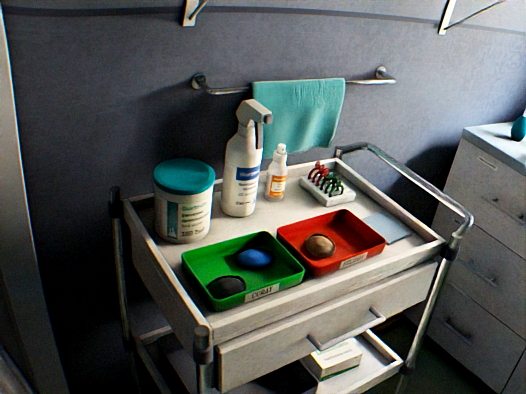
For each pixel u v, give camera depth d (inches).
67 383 35.70
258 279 30.79
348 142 51.16
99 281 34.85
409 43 50.05
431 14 50.04
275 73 39.73
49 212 28.61
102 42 26.43
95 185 31.06
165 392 34.18
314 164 44.11
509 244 61.85
